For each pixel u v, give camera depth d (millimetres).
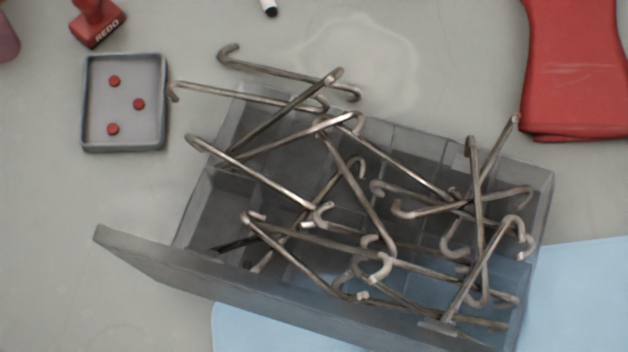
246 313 700
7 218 727
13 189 737
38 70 781
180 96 776
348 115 691
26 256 715
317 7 816
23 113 764
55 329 693
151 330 695
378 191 688
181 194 740
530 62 784
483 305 657
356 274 644
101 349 688
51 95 772
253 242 698
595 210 748
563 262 726
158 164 750
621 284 720
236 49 796
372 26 810
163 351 689
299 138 700
